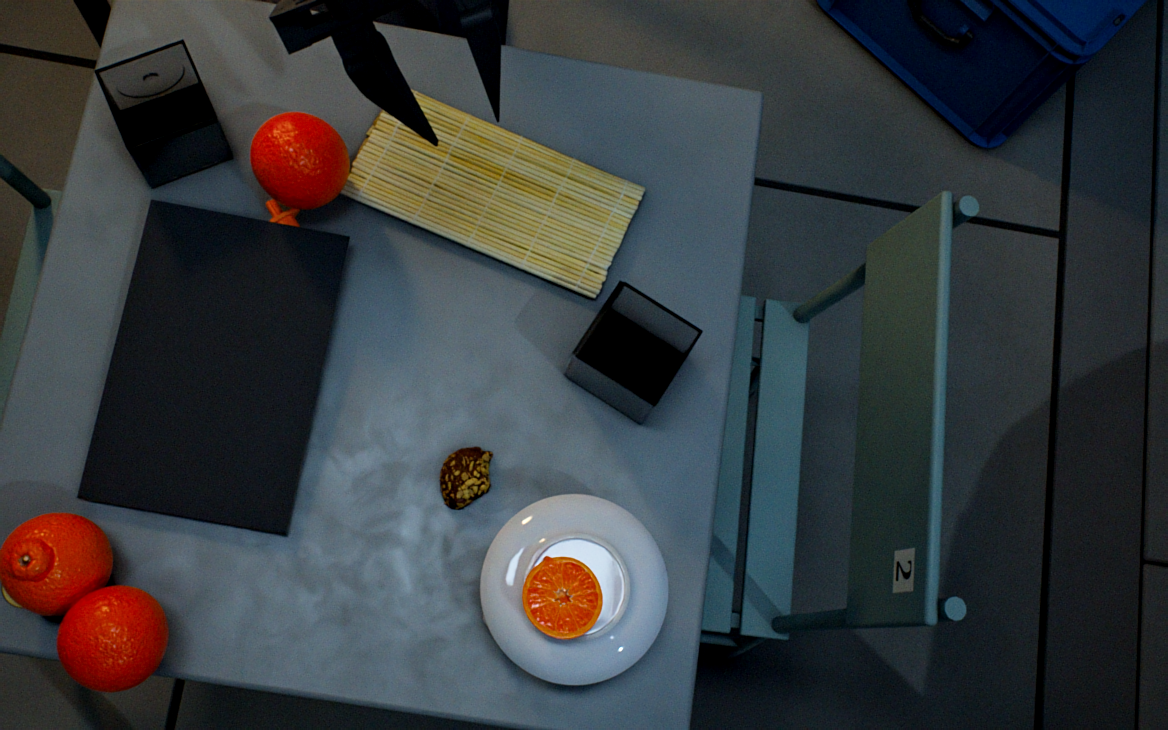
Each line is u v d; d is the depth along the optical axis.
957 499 1.822
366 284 1.049
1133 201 1.965
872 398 1.108
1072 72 1.744
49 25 1.865
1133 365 1.898
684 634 1.004
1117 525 1.835
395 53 1.102
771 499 1.329
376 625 0.983
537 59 1.113
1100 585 1.811
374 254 1.056
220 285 1.014
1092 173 1.970
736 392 1.354
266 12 1.099
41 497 0.982
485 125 1.084
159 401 0.995
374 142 1.070
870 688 1.744
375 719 1.672
